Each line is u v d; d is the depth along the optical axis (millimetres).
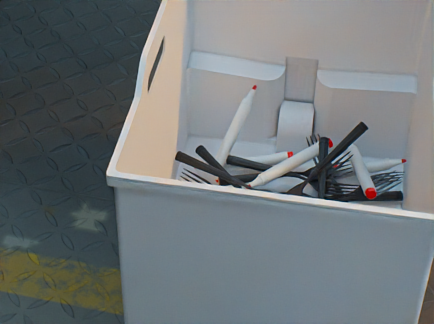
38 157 1386
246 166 1309
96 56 1580
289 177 1337
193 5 1319
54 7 1701
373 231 928
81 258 1230
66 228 1273
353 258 955
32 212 1298
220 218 963
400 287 965
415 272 948
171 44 1206
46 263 1225
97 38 1621
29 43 1615
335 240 946
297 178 1335
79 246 1247
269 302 1021
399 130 1327
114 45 1604
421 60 1276
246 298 1025
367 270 961
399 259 943
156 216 981
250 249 980
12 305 1173
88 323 1148
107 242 1251
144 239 1005
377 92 1299
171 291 1045
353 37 1294
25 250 1244
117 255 1233
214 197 941
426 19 1252
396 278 959
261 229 959
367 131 1339
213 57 1355
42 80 1532
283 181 1330
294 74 1362
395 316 992
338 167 1288
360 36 1291
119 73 1542
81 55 1583
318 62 1329
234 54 1351
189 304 1051
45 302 1175
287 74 1364
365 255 949
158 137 1182
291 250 968
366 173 1269
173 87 1252
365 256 950
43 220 1286
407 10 1253
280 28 1311
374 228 925
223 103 1366
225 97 1359
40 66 1562
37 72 1549
